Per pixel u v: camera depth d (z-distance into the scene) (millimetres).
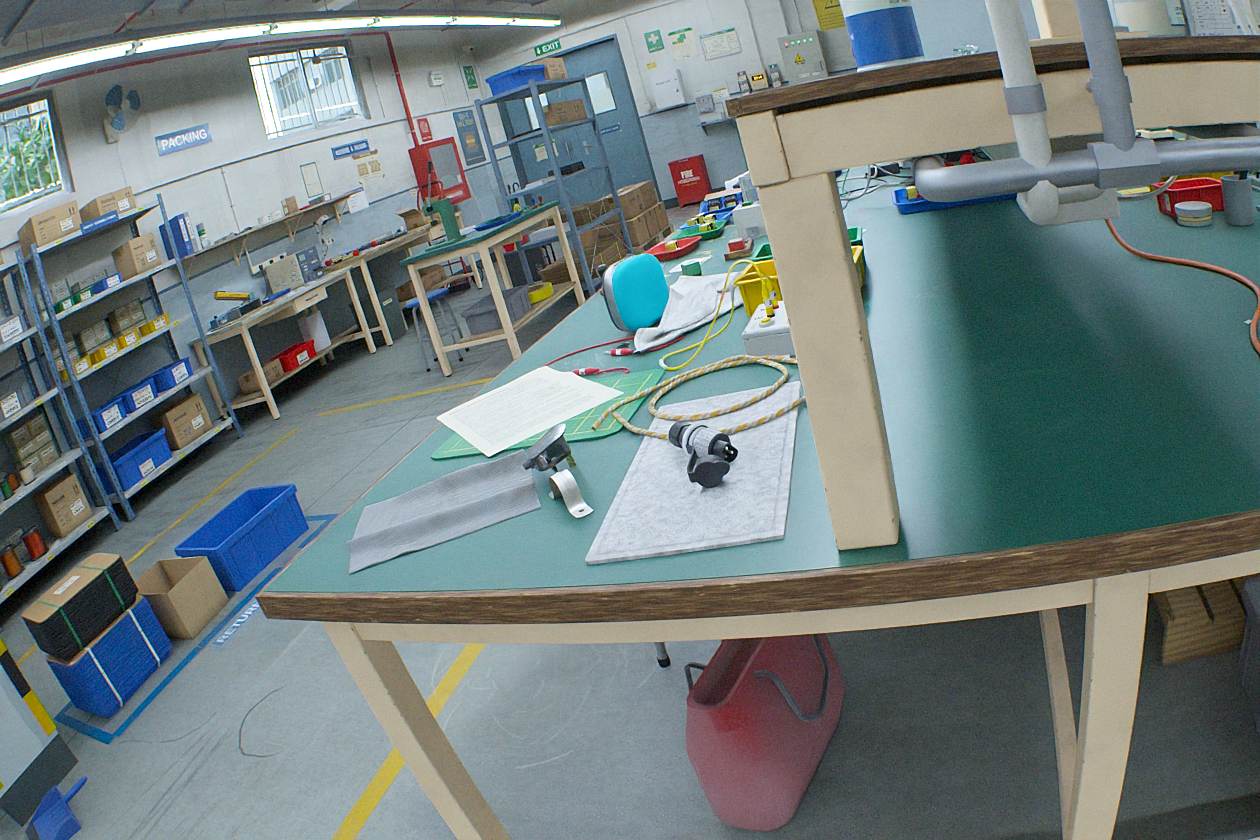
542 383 1268
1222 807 937
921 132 479
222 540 2914
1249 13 836
